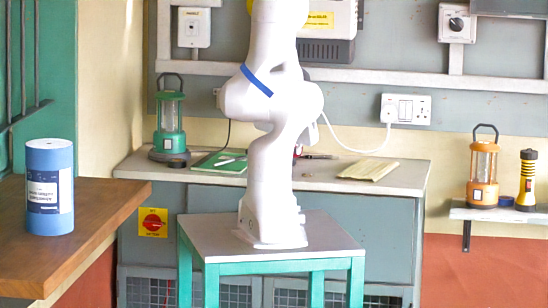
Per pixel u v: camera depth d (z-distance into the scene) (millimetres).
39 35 3706
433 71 4239
